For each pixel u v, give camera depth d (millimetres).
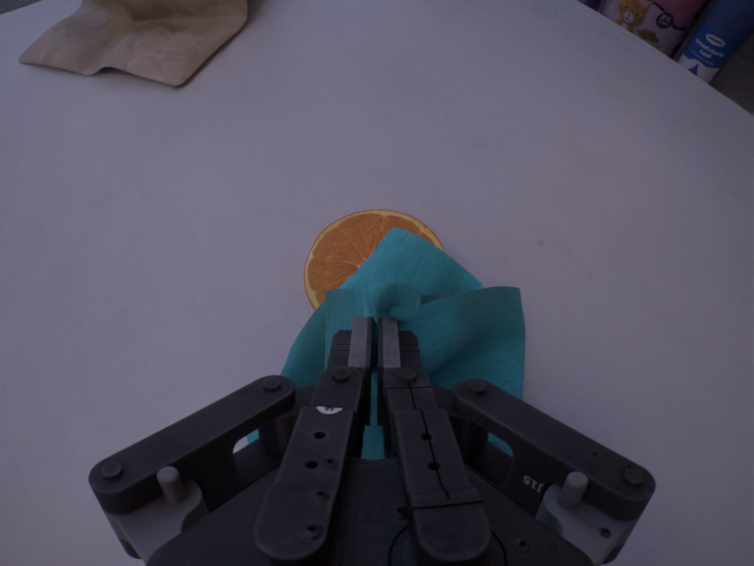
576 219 268
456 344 198
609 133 306
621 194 279
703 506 188
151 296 241
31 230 262
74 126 309
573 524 77
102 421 208
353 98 312
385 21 362
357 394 111
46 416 206
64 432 203
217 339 231
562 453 88
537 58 344
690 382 221
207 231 261
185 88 322
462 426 111
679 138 311
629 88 335
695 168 296
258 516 64
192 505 81
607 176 286
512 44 352
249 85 320
